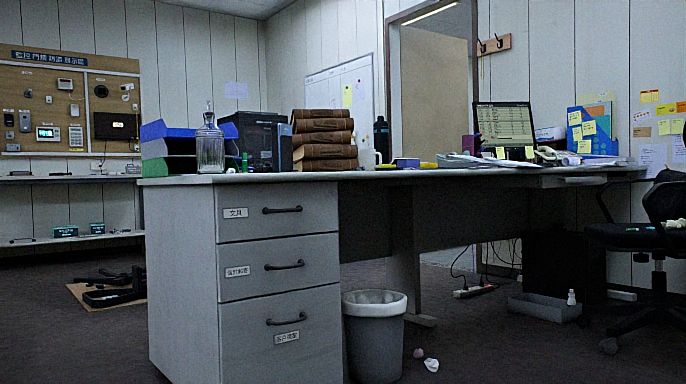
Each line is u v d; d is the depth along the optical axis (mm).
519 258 3357
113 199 5246
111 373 1931
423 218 2666
